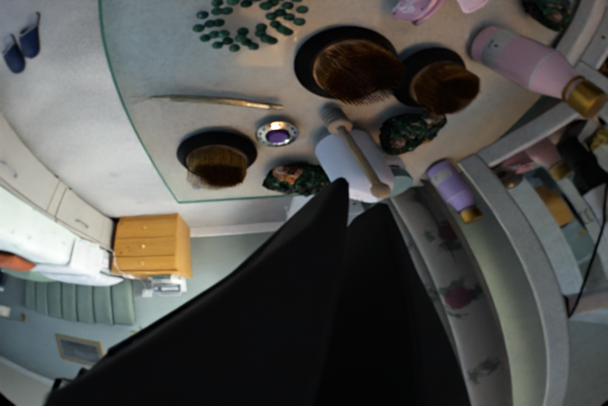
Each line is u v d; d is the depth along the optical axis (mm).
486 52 110
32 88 404
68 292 1250
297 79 147
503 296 284
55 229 798
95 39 380
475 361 192
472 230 372
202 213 1817
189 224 1986
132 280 1601
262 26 95
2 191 437
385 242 50
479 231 356
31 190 662
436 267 310
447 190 291
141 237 1508
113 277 1376
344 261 57
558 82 72
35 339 720
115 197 1325
